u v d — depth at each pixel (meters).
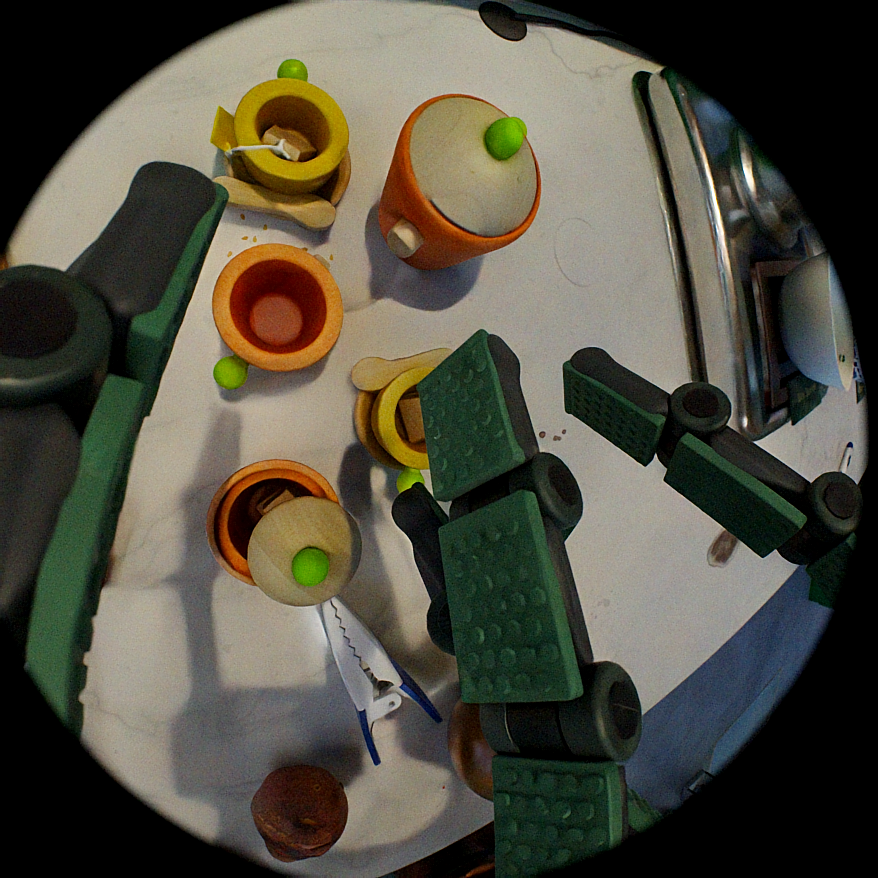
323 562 0.153
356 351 0.223
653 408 0.101
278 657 0.219
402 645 0.248
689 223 0.300
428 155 0.152
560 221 0.270
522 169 0.158
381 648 0.212
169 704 0.197
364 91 0.211
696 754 1.995
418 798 0.264
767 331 0.314
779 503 0.079
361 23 0.205
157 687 0.194
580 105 0.271
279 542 0.159
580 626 0.064
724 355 0.308
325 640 0.229
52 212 0.158
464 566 0.077
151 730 0.193
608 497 0.307
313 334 0.182
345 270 0.217
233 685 0.210
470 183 0.153
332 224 0.197
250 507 0.196
